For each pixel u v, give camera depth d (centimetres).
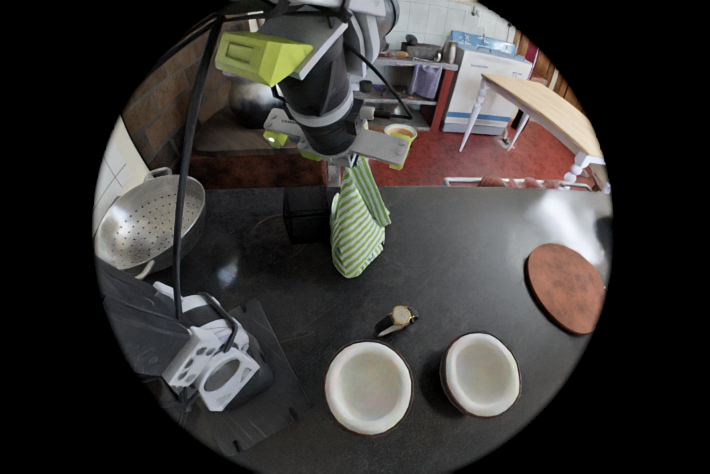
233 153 72.0
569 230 47.0
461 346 26.8
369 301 36.1
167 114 69.7
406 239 44.2
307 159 75.6
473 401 24.9
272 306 35.1
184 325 14.6
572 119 126.5
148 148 62.4
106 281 10.3
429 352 31.4
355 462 22.9
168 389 16.1
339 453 23.5
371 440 24.5
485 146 236.8
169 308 15.1
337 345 31.8
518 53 322.0
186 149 12.7
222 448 21.9
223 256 40.7
